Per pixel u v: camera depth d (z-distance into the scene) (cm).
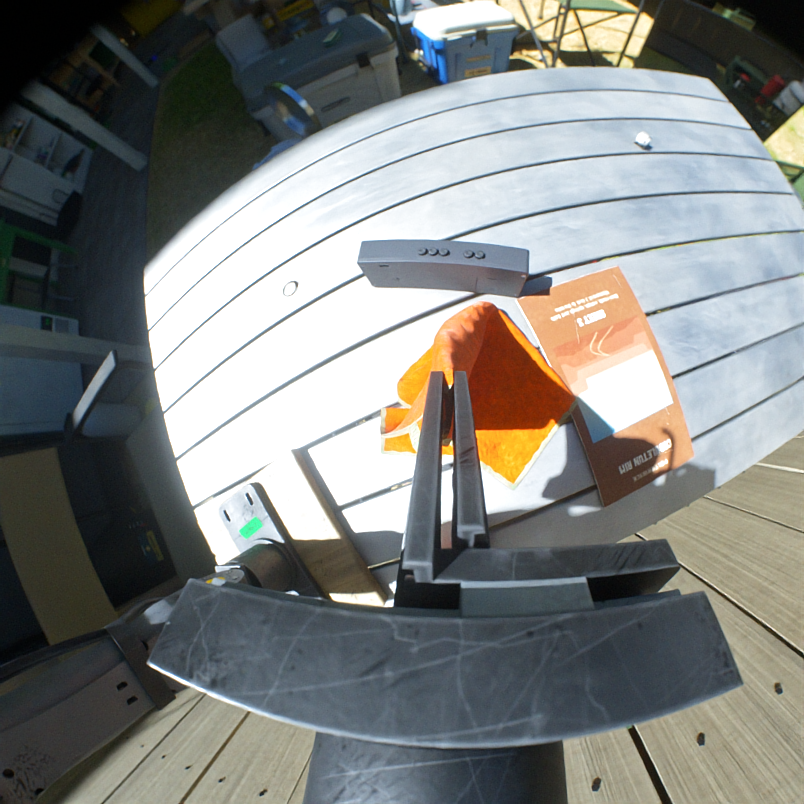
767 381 22.4
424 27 42.8
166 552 111.4
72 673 6.9
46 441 71.1
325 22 42.8
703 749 8.5
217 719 25.9
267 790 15.2
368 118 23.3
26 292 87.7
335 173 25.2
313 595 29.8
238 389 30.3
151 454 64.4
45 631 27.3
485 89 20.8
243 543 30.0
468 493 5.6
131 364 42.1
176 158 91.0
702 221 20.5
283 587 27.8
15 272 65.1
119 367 39.9
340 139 24.2
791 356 21.0
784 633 10.9
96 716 6.7
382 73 55.4
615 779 10.1
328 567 30.1
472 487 5.7
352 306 27.6
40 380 84.5
